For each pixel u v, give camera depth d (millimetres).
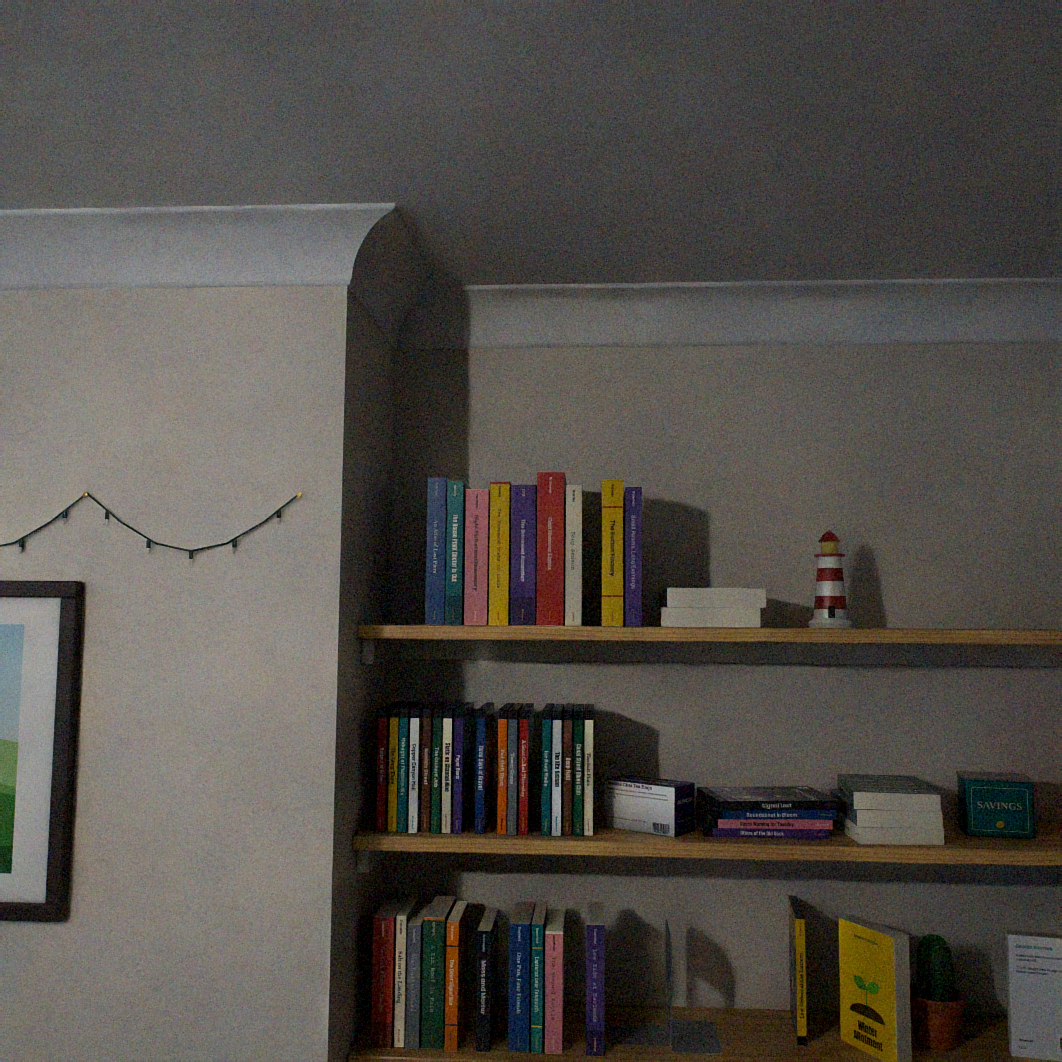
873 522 1762
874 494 1767
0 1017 1430
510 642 1763
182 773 1446
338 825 1454
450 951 1532
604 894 1733
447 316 1819
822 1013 1679
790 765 1734
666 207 1422
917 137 1211
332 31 1003
